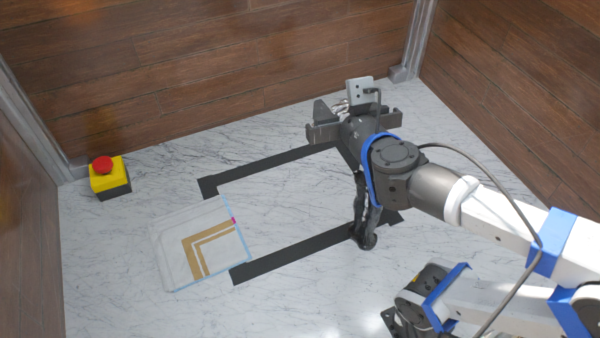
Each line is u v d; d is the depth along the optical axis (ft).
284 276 2.506
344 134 1.954
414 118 3.403
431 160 3.100
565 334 1.329
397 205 1.678
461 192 1.416
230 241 2.636
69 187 2.976
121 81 2.744
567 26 2.265
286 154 3.158
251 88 3.231
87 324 2.326
